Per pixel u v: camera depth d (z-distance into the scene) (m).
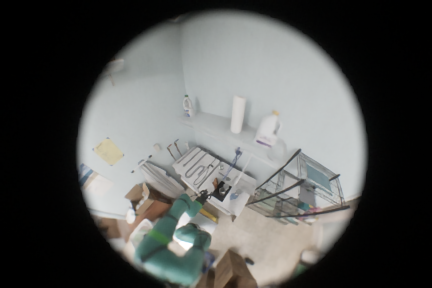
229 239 0.998
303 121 0.404
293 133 0.510
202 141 1.456
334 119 0.230
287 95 0.375
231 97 0.639
